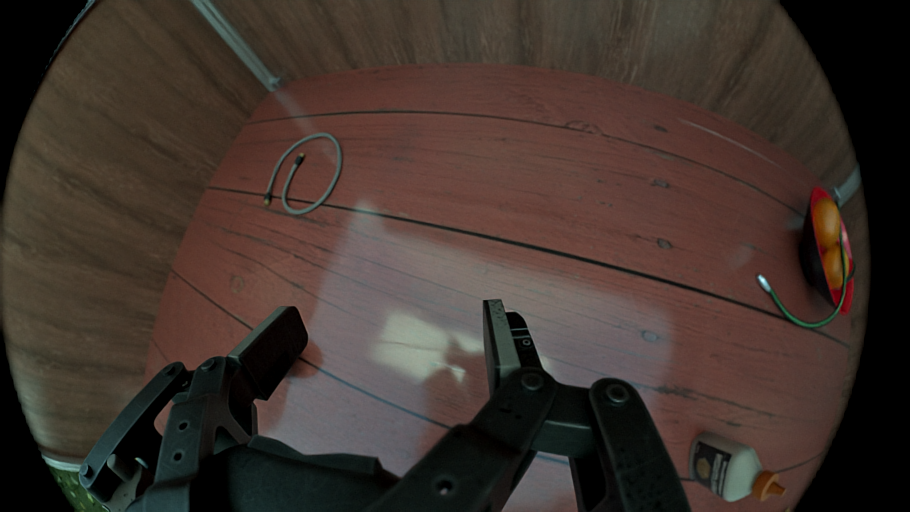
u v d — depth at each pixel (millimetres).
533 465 244
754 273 226
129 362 403
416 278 344
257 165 517
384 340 329
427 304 330
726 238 252
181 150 461
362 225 389
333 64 538
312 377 336
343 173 433
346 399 316
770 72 144
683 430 207
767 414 161
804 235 169
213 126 520
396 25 405
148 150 380
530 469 243
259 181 495
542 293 301
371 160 426
